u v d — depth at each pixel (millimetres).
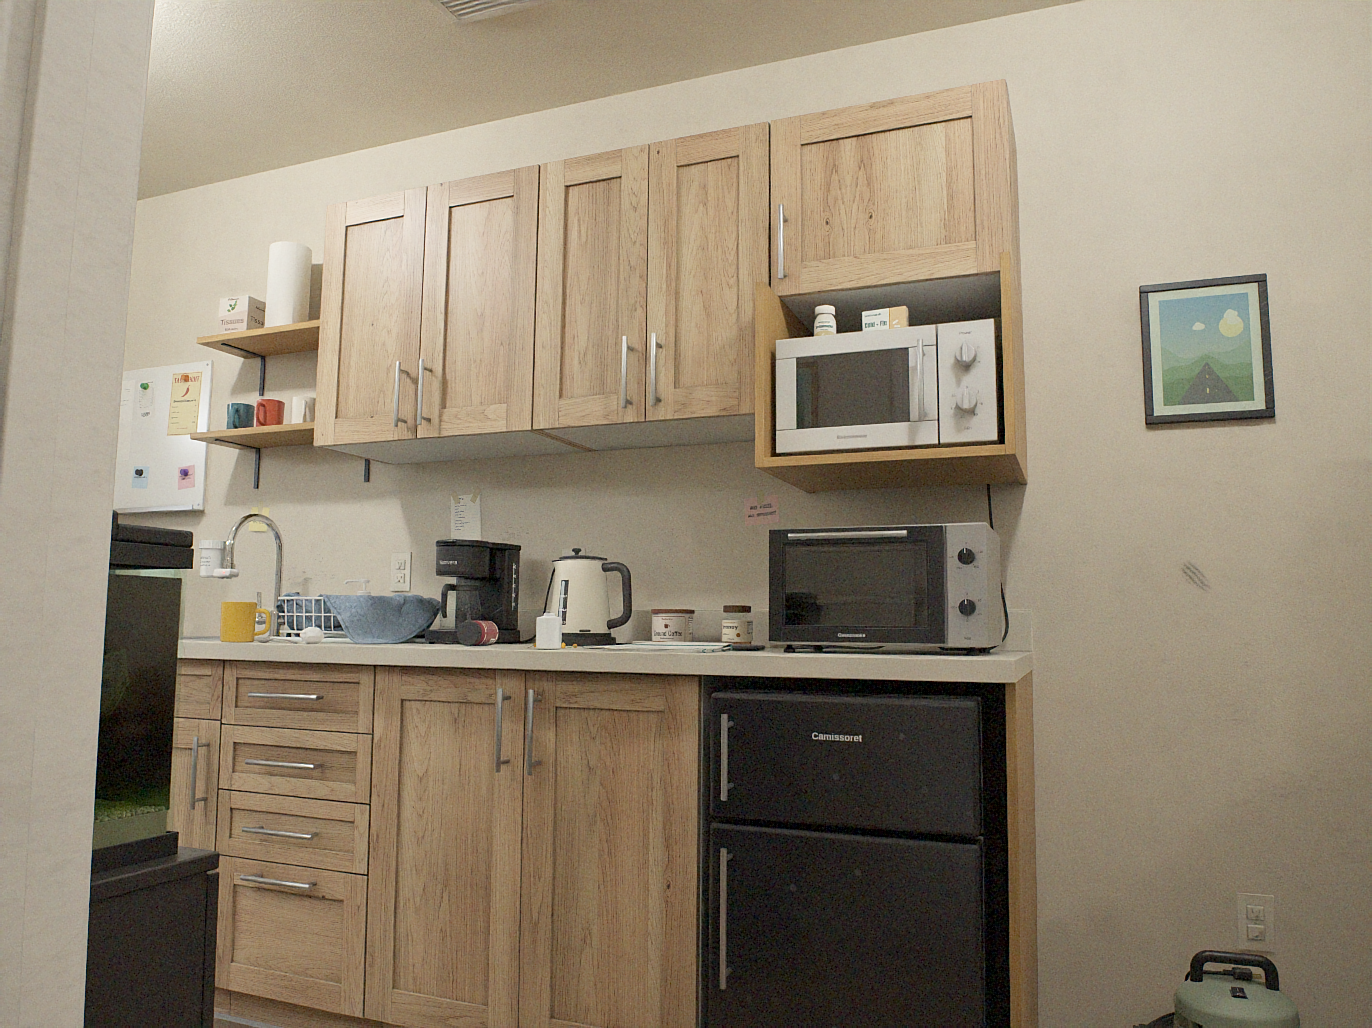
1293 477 2069
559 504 2724
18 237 554
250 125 2966
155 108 2861
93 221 607
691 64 2634
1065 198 2303
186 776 2378
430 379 2534
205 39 2517
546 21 2446
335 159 3163
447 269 2558
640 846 1922
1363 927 1938
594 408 2347
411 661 2110
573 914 1960
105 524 610
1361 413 2033
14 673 542
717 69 2657
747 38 2512
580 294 2402
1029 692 2088
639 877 1916
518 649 2052
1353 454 2031
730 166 2287
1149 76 2259
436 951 2068
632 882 1921
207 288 3320
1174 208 2211
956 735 1661
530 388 2419
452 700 2107
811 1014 1702
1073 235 2288
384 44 2545
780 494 2490
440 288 2552
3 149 554
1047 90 2343
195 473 3235
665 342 2294
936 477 2177
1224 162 2180
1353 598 2005
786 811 1756
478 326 2505
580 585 2415
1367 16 2099
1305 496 2057
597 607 2421
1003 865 2059
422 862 2103
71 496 589
